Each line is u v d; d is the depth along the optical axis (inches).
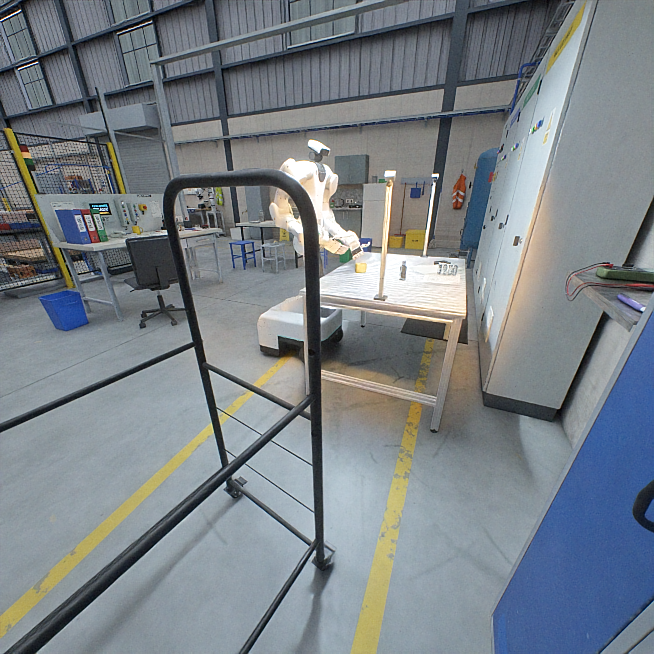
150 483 52.83
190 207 387.35
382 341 103.05
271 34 114.54
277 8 263.68
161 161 374.25
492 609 34.00
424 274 74.00
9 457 58.33
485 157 174.09
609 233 49.19
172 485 52.46
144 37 326.77
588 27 41.38
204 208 355.70
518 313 59.90
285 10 257.53
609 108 43.56
